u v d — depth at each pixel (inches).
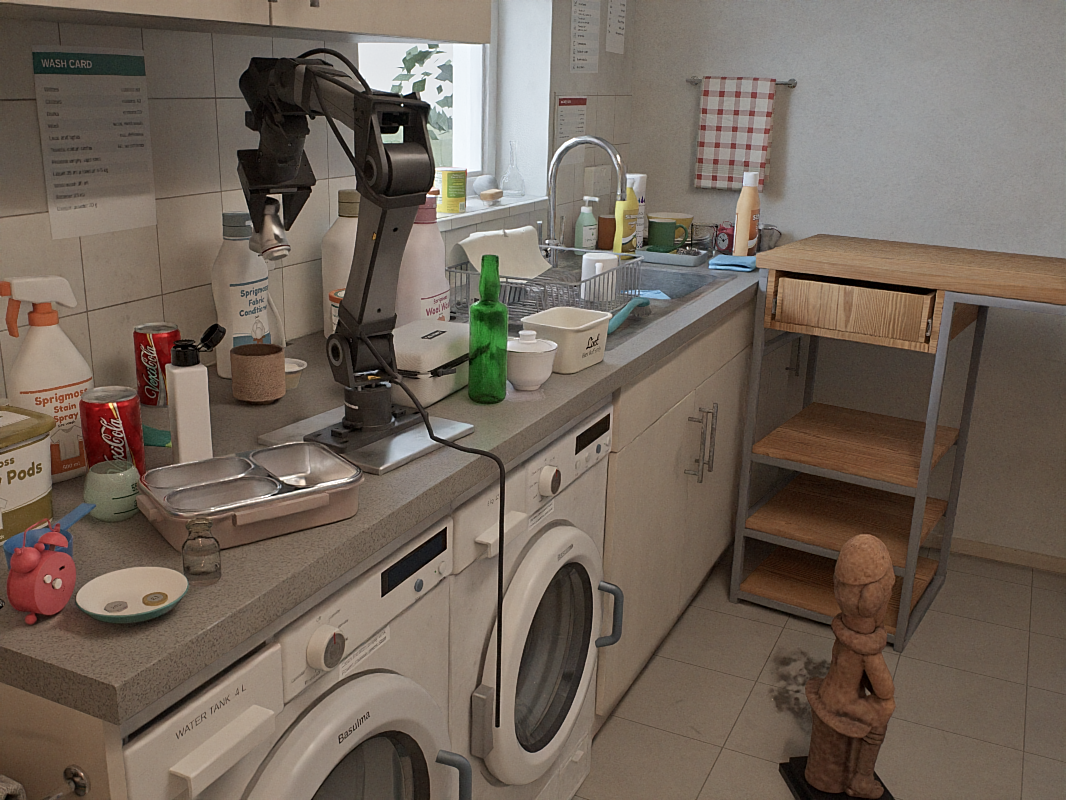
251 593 40.32
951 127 119.05
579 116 119.85
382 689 49.82
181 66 64.54
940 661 105.93
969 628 112.58
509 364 66.34
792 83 123.28
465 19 70.24
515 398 65.70
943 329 97.40
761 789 85.93
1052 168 115.76
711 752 90.49
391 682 50.84
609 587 75.39
